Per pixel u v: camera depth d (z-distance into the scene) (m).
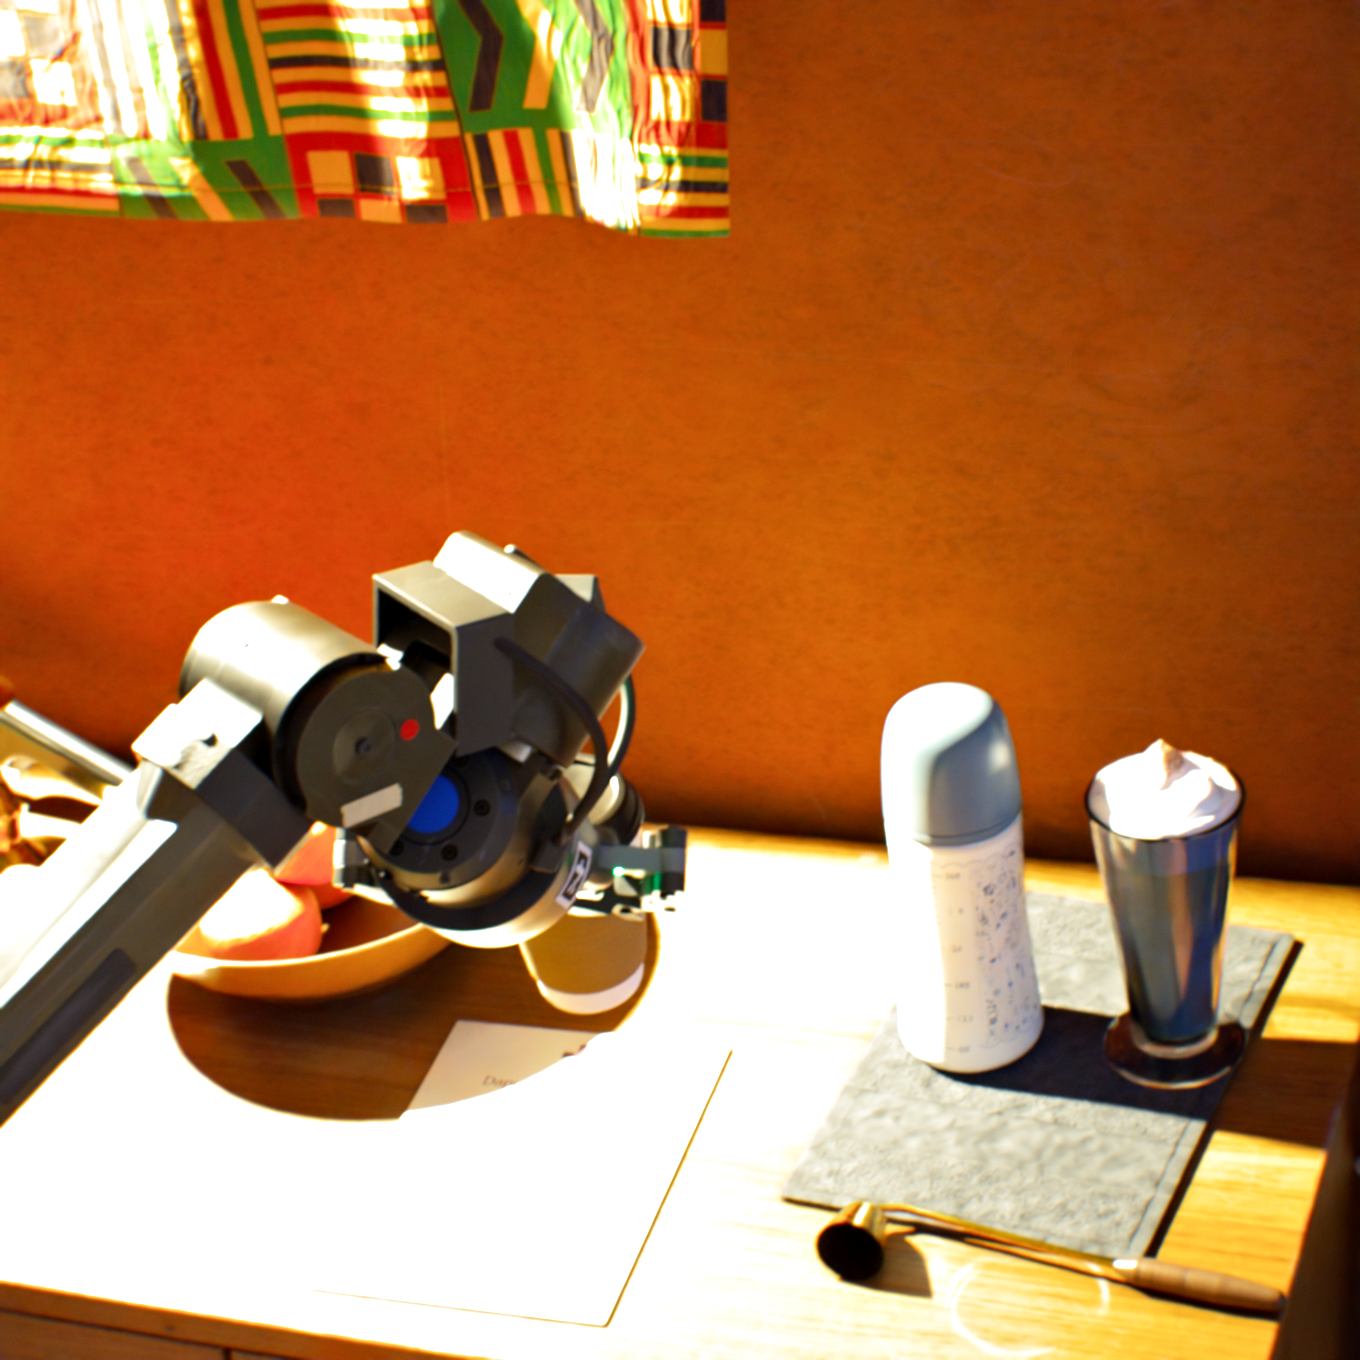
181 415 1.879
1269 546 1.703
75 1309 1.616
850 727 1.847
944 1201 1.591
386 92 1.624
